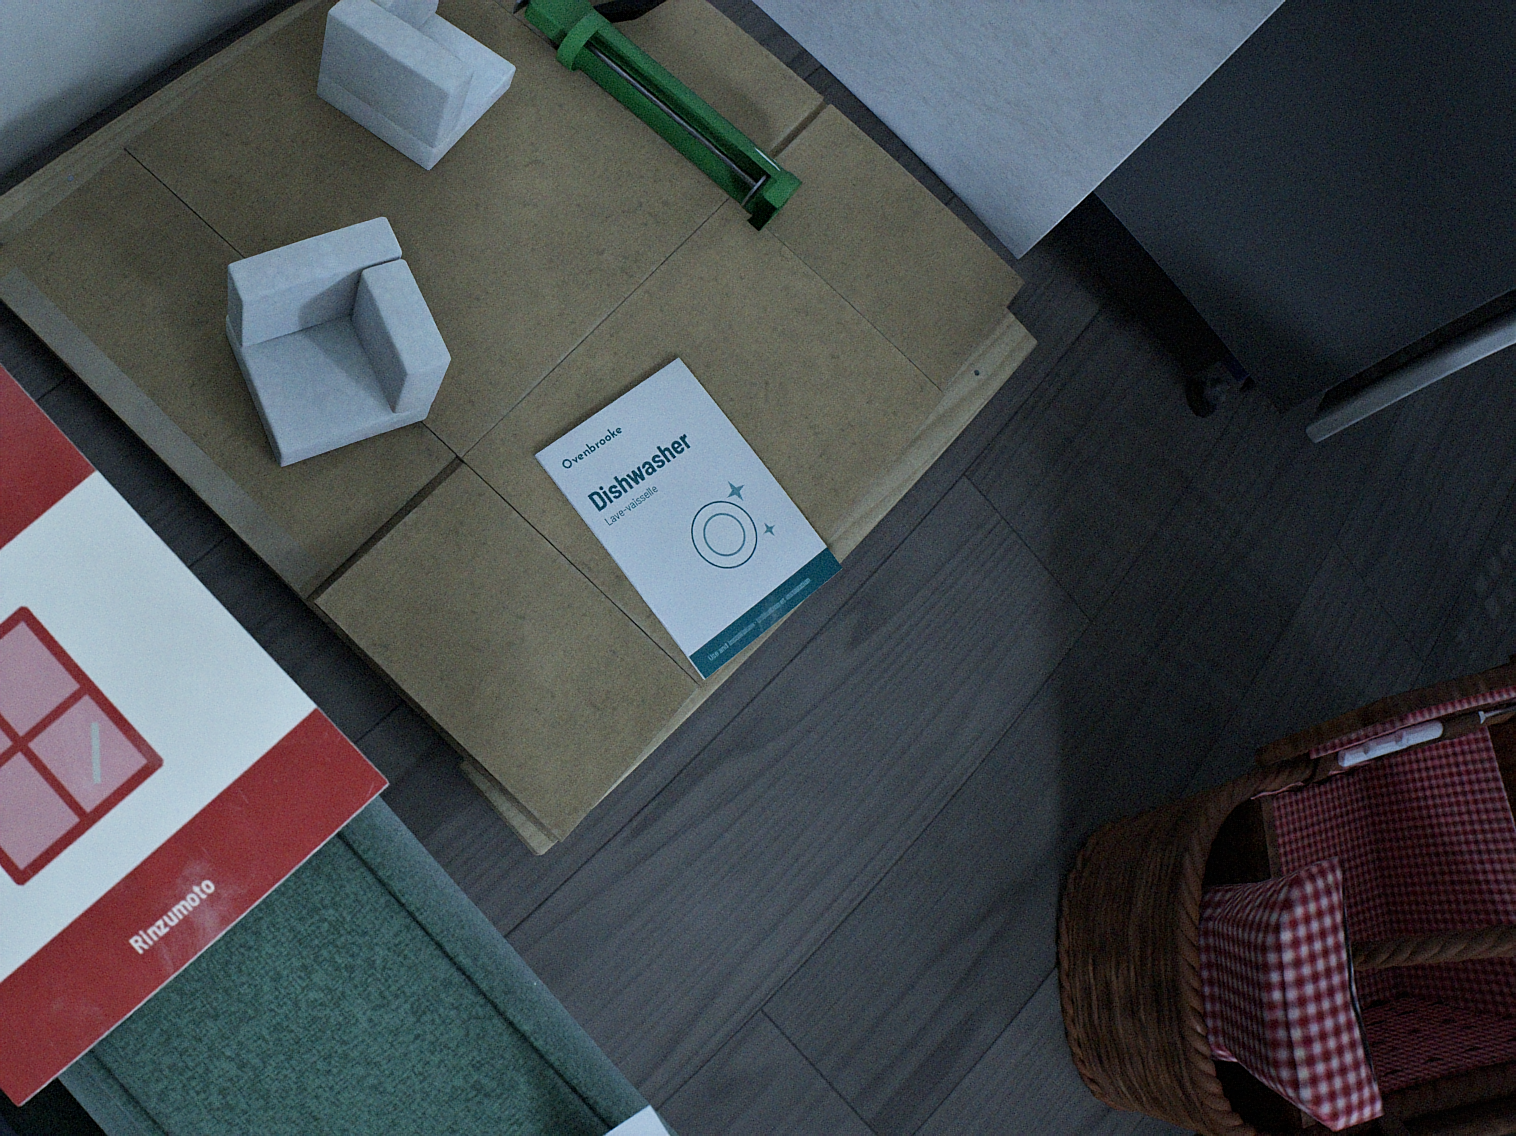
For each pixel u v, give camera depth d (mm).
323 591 958
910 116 1143
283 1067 341
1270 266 908
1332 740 721
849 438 1018
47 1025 314
